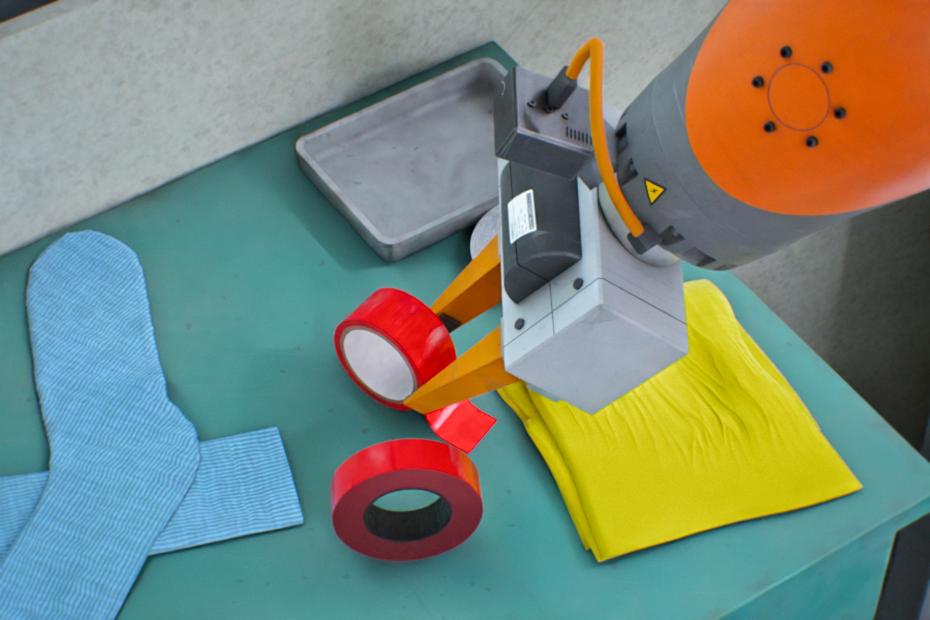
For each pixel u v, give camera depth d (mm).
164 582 1231
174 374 1325
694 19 1640
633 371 1180
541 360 1172
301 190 1423
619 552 1241
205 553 1243
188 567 1237
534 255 1164
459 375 1244
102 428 1292
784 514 1269
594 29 1581
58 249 1381
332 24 1428
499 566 1242
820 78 1050
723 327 1334
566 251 1164
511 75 1135
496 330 1231
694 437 1292
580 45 1583
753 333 1355
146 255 1385
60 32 1304
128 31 1333
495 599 1228
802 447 1292
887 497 1278
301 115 1465
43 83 1321
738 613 1232
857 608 1336
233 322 1351
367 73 1476
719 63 1091
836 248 1960
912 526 1869
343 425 1303
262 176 1430
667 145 1119
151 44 1350
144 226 1400
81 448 1282
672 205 1126
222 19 1371
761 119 1076
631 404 1298
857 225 1956
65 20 1300
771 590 1238
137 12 1328
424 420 1307
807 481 1279
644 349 1166
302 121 1469
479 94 1479
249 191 1421
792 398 1319
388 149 1445
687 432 1295
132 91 1366
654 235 1140
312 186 1425
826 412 1317
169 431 1290
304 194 1421
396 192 1421
